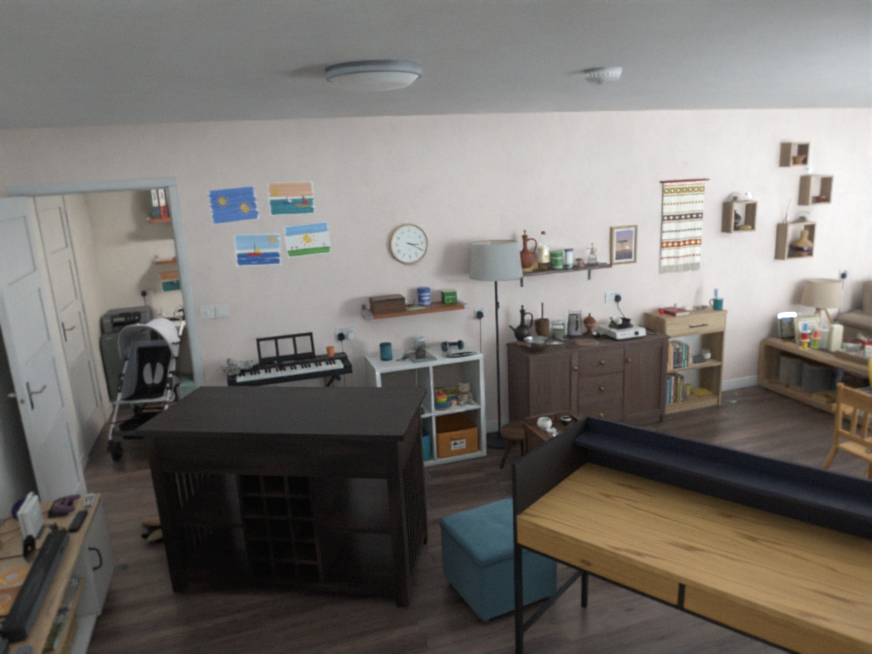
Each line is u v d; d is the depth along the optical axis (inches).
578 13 61.47
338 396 132.33
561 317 198.92
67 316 193.03
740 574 79.60
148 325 193.74
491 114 177.46
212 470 120.12
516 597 99.53
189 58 74.17
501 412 200.21
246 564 130.94
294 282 171.72
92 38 60.99
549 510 96.90
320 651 111.45
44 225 180.56
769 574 79.26
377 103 135.74
